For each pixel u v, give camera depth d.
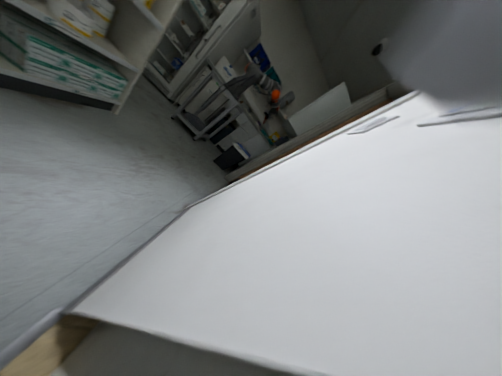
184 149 1.398
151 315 0.165
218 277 0.162
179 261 0.258
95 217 0.530
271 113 1.993
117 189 0.655
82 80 0.654
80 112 0.737
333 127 1.248
